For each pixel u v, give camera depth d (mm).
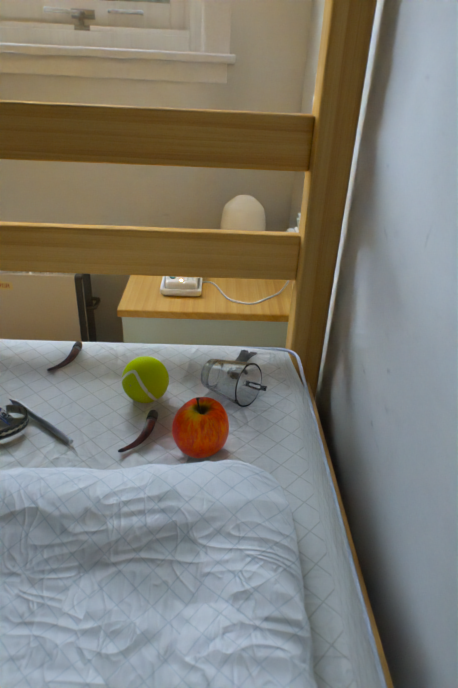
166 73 1277
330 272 844
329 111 723
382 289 656
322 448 674
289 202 1453
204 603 430
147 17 1307
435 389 494
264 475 549
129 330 1050
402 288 587
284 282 1178
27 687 378
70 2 1289
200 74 1279
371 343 694
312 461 638
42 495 501
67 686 382
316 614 460
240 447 653
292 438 670
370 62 736
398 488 582
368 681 417
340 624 452
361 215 759
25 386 750
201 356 840
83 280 1358
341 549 531
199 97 1315
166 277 1103
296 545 490
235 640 392
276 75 1292
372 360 688
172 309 1031
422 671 505
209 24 1227
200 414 610
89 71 1272
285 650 390
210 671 379
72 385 754
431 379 504
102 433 664
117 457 626
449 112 481
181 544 471
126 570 460
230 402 737
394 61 636
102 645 408
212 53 1239
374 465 667
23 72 1270
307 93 1244
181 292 1080
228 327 1051
